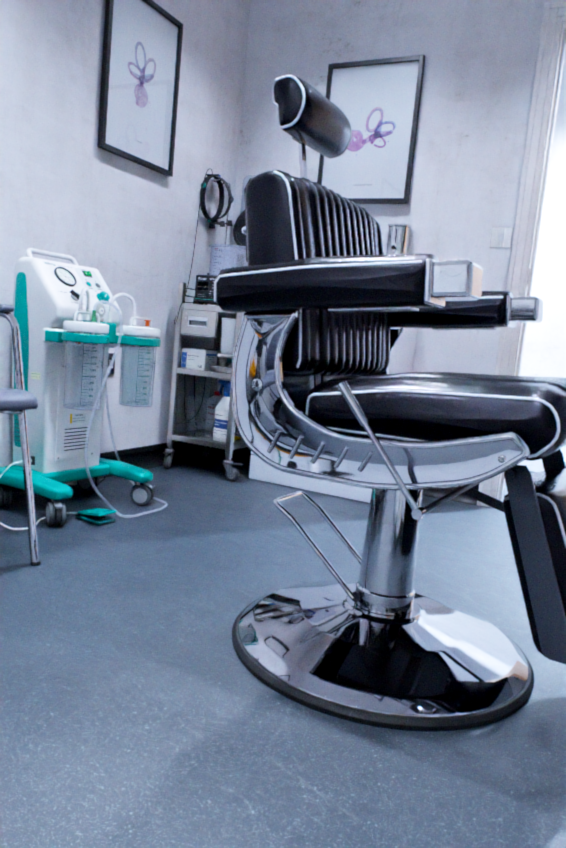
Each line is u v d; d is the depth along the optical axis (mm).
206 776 1008
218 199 3324
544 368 3983
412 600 1453
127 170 2729
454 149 2939
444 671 1285
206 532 2211
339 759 1080
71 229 2511
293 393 1436
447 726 1187
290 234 1281
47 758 1014
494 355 2927
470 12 2868
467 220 2936
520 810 1000
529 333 4006
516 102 2813
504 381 1164
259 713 1189
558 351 3941
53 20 2306
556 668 1474
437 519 2672
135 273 2861
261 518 2442
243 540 2164
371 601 1432
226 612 1600
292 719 1180
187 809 936
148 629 1473
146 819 909
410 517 1413
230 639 1463
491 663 1350
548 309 3949
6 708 1131
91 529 2127
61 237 2474
